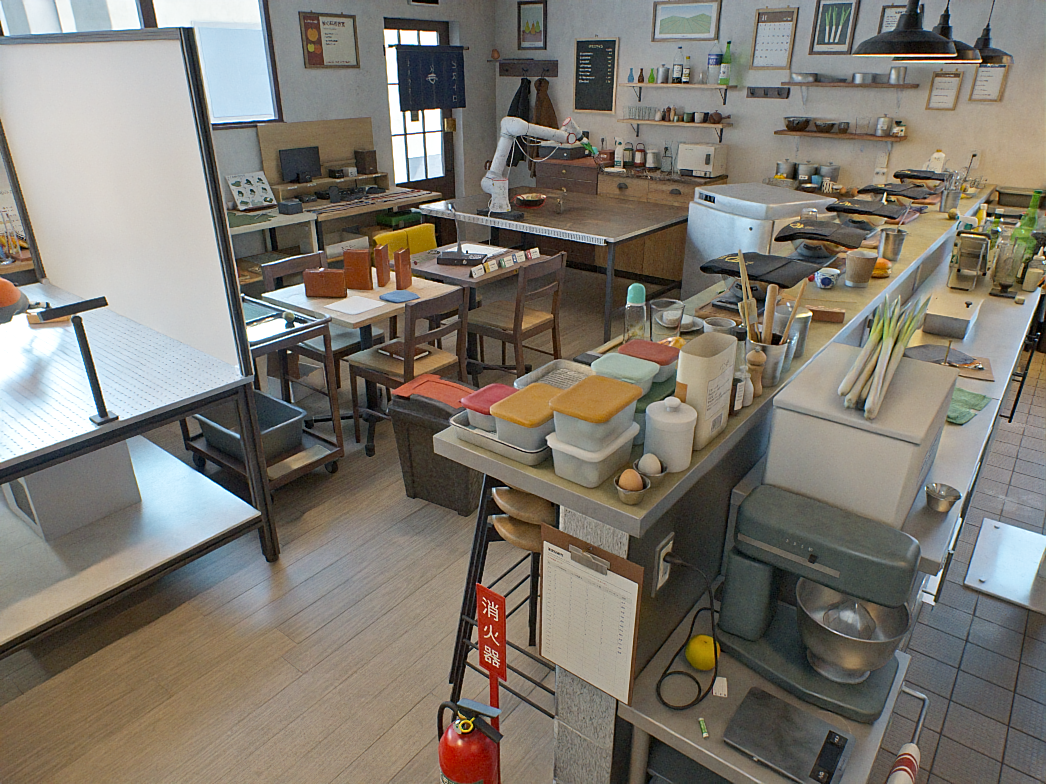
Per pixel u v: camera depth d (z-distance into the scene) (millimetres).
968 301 2704
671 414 1350
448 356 3375
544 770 1902
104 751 1950
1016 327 2735
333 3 5243
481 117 6793
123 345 2637
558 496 1337
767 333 1742
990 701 2112
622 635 1345
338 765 1913
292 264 3680
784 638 1543
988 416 2043
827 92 5126
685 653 1520
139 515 2557
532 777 1883
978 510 3018
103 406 2067
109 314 2960
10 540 2421
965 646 2313
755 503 1439
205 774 1888
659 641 1557
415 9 5849
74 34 2334
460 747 1554
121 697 2116
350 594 2528
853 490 1515
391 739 1988
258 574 2625
